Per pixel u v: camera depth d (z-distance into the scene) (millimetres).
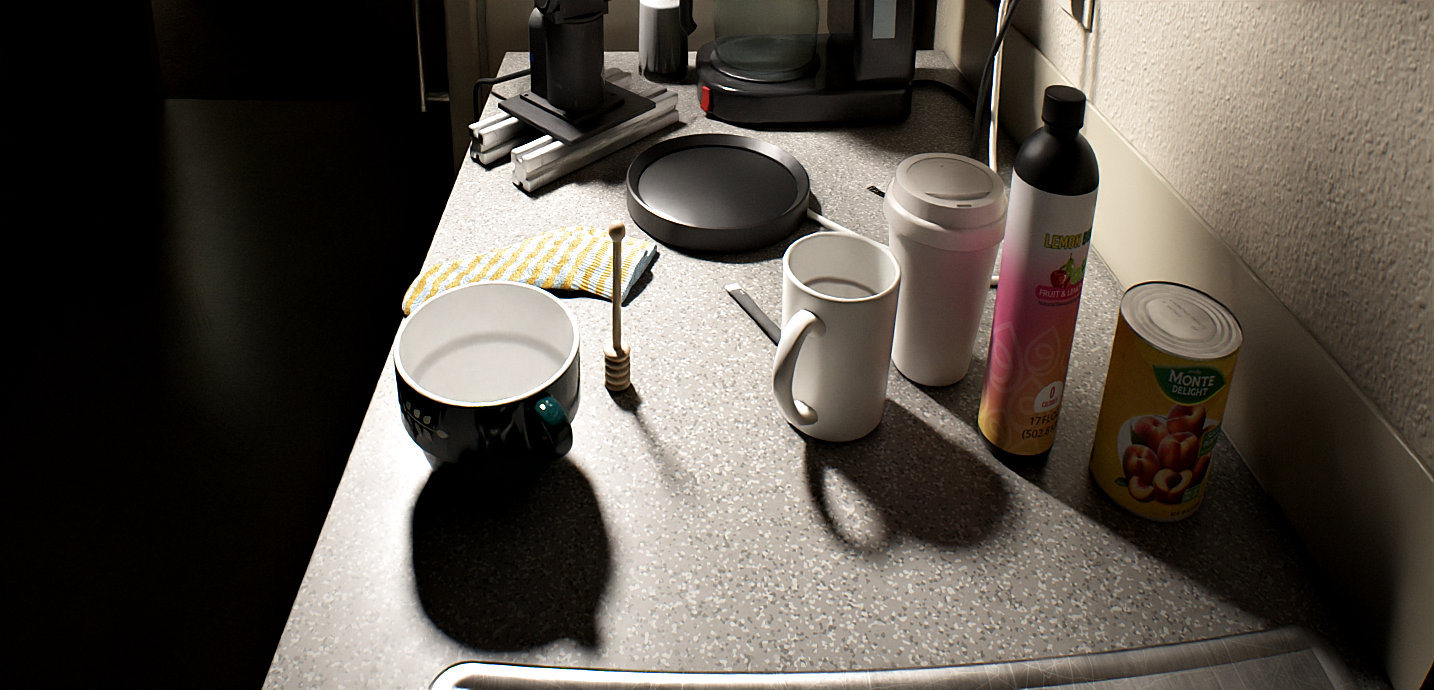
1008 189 883
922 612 469
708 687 435
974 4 1105
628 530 536
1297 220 501
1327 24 476
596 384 658
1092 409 597
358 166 3186
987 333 684
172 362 2217
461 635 471
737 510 546
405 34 3567
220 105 3691
